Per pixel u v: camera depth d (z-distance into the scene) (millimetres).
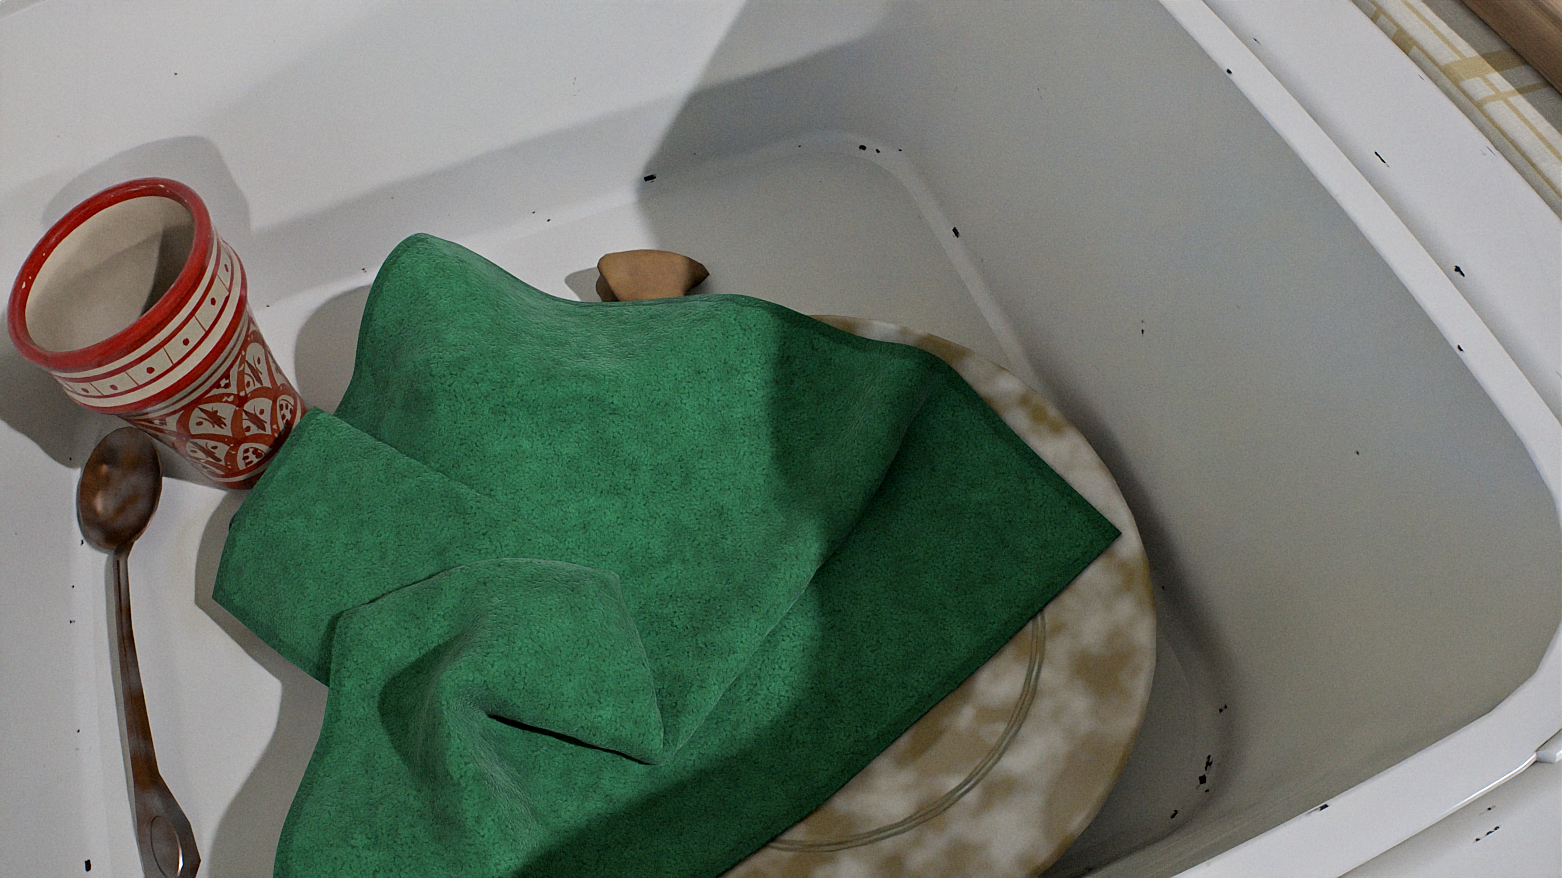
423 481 345
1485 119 234
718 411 377
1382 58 243
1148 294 312
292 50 351
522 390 351
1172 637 350
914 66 421
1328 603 267
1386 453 230
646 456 368
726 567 360
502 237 455
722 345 378
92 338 341
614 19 391
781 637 349
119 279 347
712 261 442
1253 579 300
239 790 337
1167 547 346
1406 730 205
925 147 442
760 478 376
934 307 425
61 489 389
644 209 460
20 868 285
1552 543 181
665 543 366
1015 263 394
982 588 351
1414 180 221
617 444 365
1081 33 300
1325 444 252
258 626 341
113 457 403
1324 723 259
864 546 364
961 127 401
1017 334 411
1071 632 331
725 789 321
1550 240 211
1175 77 264
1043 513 350
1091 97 307
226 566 350
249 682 357
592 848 294
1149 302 313
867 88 448
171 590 376
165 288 360
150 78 336
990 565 353
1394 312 215
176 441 352
